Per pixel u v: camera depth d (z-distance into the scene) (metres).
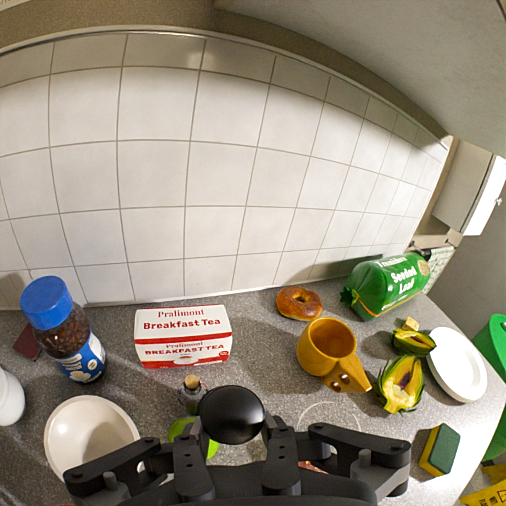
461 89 0.177
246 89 0.255
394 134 0.384
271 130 0.305
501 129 0.197
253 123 0.290
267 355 0.365
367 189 0.450
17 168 0.182
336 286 0.565
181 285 0.417
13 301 0.274
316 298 0.476
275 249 0.452
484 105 0.172
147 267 0.365
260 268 0.468
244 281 0.474
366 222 0.515
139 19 0.151
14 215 0.211
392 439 0.060
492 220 0.817
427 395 0.307
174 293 0.422
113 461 0.054
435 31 0.096
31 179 0.202
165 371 0.302
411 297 0.527
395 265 0.465
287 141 0.325
